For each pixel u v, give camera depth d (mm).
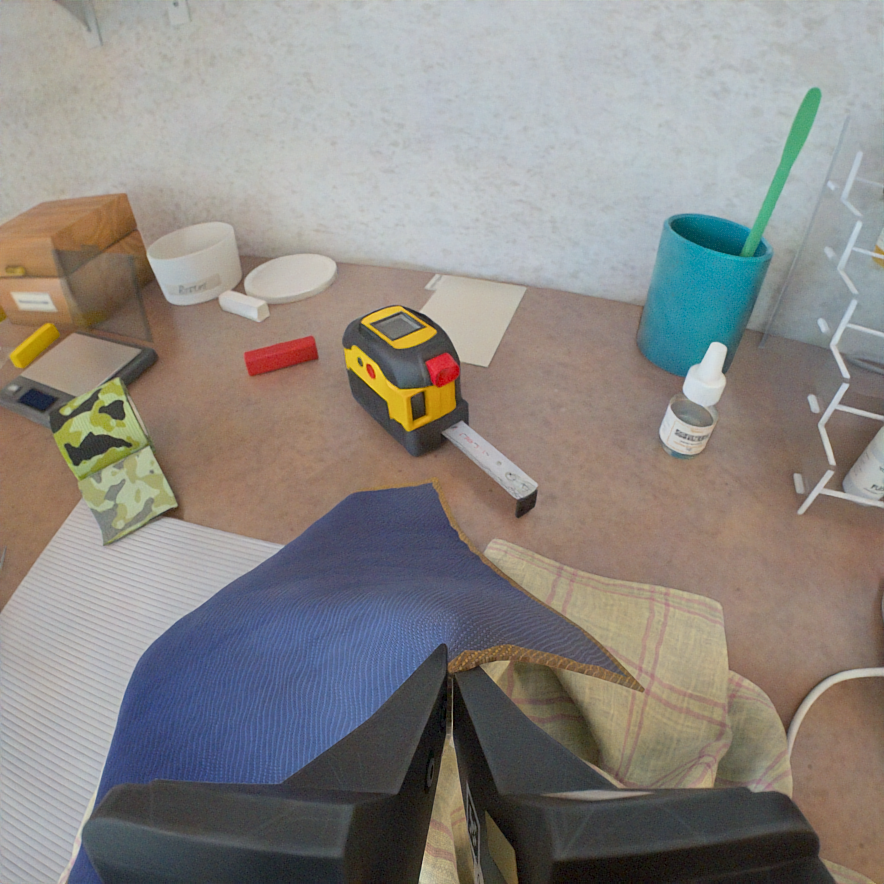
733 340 329
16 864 144
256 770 131
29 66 426
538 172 388
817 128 285
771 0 240
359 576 188
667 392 344
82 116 462
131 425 278
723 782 169
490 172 401
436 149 400
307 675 143
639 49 295
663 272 324
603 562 252
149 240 572
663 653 204
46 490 295
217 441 322
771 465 293
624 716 179
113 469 272
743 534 258
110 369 362
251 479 298
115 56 401
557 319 412
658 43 287
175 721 144
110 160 498
